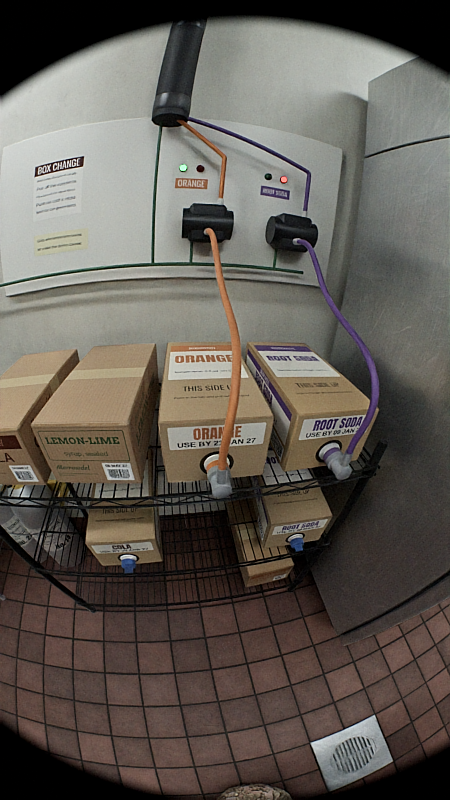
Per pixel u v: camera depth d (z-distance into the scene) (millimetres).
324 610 997
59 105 256
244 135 445
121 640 784
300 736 472
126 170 444
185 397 470
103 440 401
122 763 279
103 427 387
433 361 456
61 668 583
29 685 444
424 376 485
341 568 802
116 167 431
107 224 518
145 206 518
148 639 817
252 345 735
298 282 730
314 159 508
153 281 657
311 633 898
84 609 862
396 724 435
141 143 407
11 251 463
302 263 697
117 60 206
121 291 649
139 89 301
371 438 678
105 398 444
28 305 581
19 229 438
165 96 288
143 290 664
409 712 470
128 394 462
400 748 313
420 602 439
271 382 577
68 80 204
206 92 349
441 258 381
